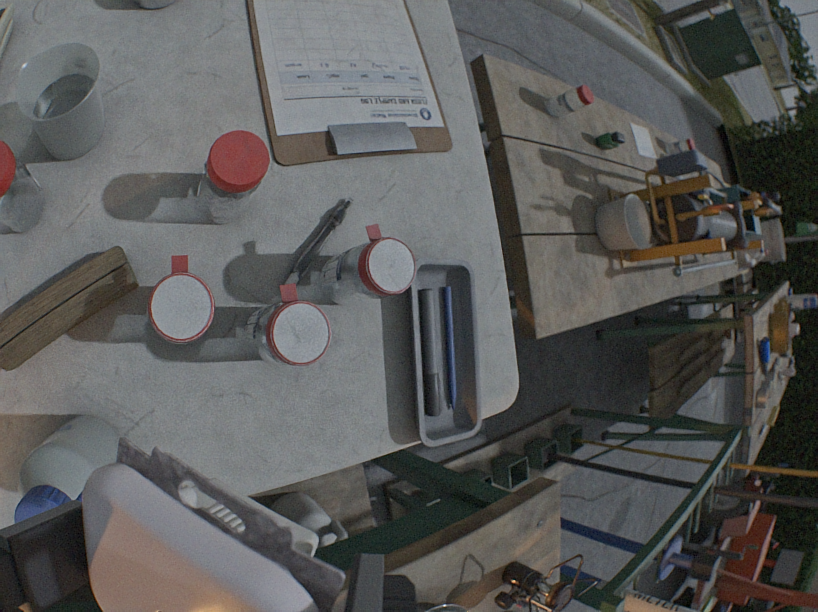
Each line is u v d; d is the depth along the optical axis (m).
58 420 0.263
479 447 1.465
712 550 2.164
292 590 0.061
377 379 0.430
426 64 0.476
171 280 0.239
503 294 0.527
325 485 0.928
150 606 0.064
